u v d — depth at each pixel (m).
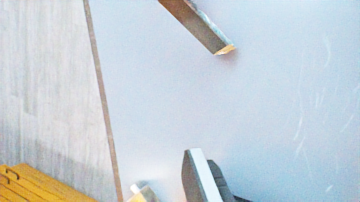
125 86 0.526
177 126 0.485
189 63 0.456
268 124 0.411
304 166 0.397
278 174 0.416
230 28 0.415
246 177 0.440
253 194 0.439
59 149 2.001
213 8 0.423
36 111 2.057
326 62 0.364
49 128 2.017
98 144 1.812
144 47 0.492
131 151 0.544
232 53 0.419
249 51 0.407
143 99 0.511
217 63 0.433
